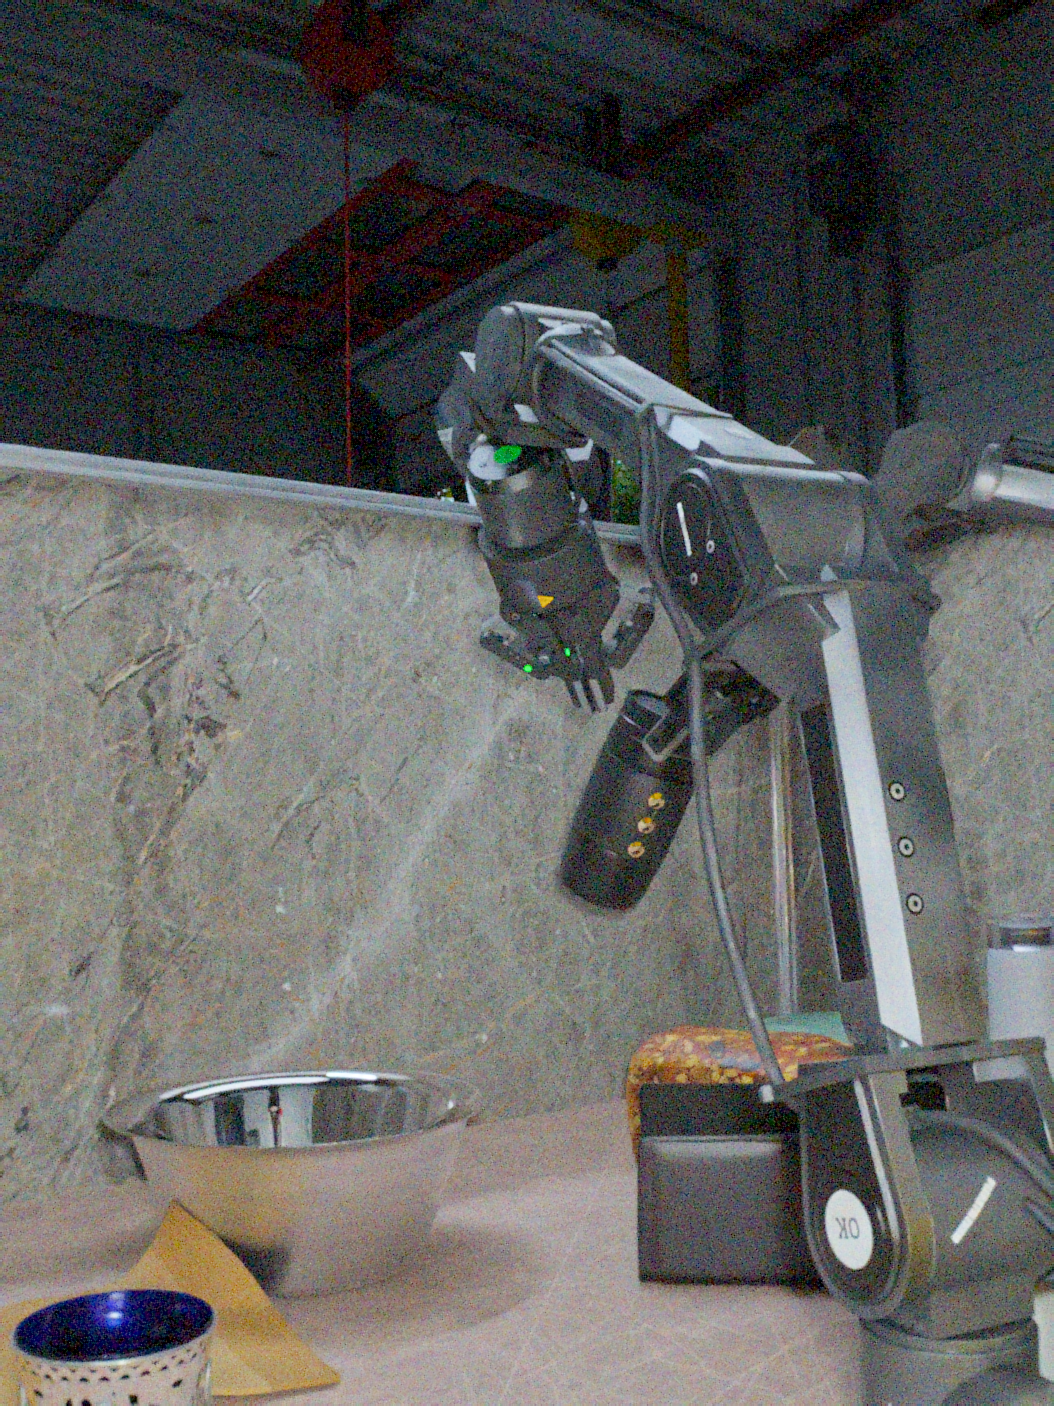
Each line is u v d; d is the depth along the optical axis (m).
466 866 1.446
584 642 0.943
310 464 11.171
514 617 0.938
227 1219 0.890
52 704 1.211
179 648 1.284
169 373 10.523
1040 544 1.428
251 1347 0.811
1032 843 1.426
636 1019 1.560
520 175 6.443
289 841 1.332
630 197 6.841
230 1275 0.879
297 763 1.344
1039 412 6.087
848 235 6.824
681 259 7.026
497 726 1.484
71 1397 0.622
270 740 1.329
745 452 0.604
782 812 1.695
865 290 7.002
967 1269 0.462
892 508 0.948
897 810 0.508
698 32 6.150
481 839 1.460
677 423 0.641
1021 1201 0.473
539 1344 0.817
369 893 1.377
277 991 1.311
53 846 1.201
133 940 1.235
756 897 1.684
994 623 1.472
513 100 7.183
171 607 1.282
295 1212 0.883
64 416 10.017
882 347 6.902
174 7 6.281
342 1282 0.908
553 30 6.471
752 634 0.550
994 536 1.475
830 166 6.815
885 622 0.531
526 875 1.489
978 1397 0.447
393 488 10.793
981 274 6.355
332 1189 0.885
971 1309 0.467
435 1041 1.407
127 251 8.425
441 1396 0.744
